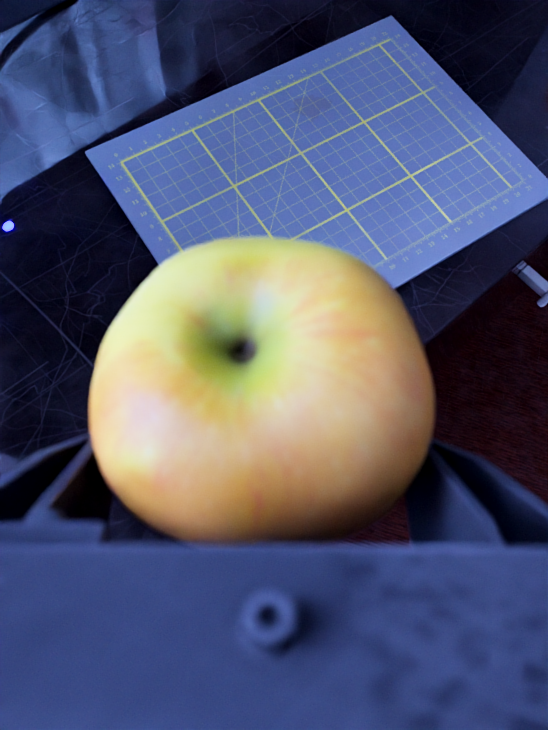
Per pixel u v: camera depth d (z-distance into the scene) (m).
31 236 0.322
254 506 0.090
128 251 0.322
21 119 0.351
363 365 0.091
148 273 0.318
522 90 0.385
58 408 0.287
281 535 0.096
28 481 0.108
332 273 0.100
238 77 0.374
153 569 0.054
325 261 0.102
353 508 0.095
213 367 0.097
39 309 0.306
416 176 0.350
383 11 0.404
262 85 0.369
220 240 0.113
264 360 0.099
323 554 0.056
